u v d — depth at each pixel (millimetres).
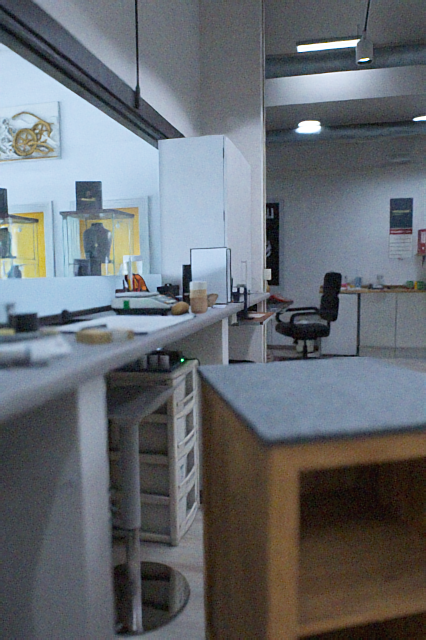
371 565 1111
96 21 2067
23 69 4123
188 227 2905
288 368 1371
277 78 5111
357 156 6688
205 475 1393
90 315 2006
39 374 851
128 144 3970
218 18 3638
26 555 1077
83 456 1029
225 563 1227
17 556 1083
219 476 1261
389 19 4359
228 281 2636
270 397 1062
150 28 2688
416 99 4964
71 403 1012
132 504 1690
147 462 2064
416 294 6184
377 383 1176
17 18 1518
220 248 2486
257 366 1407
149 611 1653
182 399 2097
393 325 6286
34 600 1085
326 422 882
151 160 3939
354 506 1396
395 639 1355
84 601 1054
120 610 1658
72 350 1110
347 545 1196
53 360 973
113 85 2197
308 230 6939
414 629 1267
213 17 3645
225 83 3674
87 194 3745
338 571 1092
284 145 6813
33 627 1093
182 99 3287
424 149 6482
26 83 4129
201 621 1620
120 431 1672
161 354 2241
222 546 1255
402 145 6541
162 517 2111
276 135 5772
